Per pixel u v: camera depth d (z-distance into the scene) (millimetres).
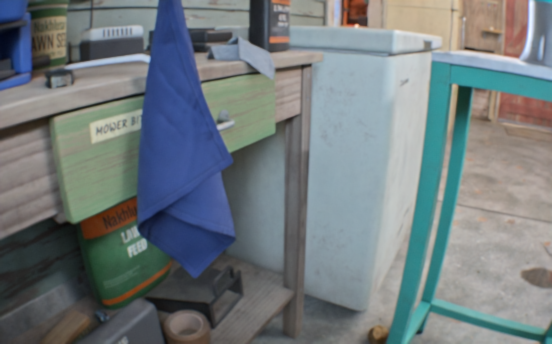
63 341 651
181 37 376
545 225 1614
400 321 740
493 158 2646
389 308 1159
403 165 1170
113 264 812
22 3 353
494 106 3755
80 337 713
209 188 420
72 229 861
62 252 829
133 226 862
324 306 1181
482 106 3911
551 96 476
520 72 499
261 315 879
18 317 688
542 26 529
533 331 790
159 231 474
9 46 412
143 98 417
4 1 324
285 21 783
